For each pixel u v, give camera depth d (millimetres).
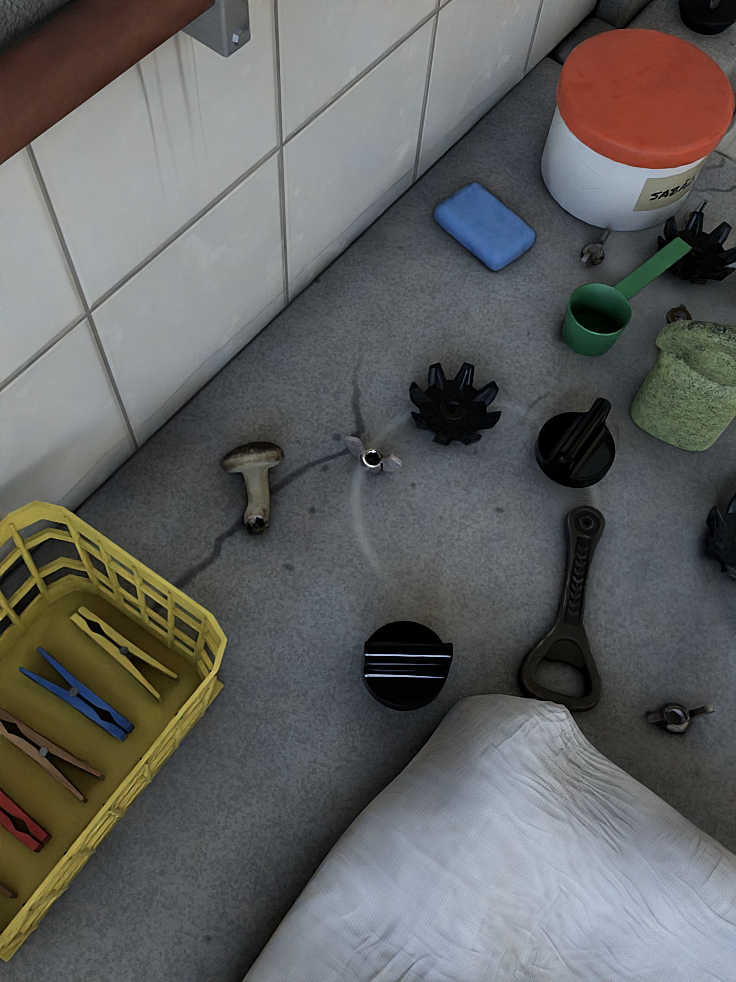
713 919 455
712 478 623
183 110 440
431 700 525
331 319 662
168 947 488
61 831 506
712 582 591
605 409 579
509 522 602
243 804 520
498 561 590
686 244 670
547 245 701
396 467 599
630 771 538
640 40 678
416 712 547
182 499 597
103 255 456
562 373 653
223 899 499
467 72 676
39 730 528
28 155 377
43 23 350
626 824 468
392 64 578
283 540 589
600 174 666
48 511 495
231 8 357
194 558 580
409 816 467
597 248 694
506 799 455
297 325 659
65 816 510
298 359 647
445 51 627
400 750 537
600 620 577
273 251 597
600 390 648
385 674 523
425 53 605
